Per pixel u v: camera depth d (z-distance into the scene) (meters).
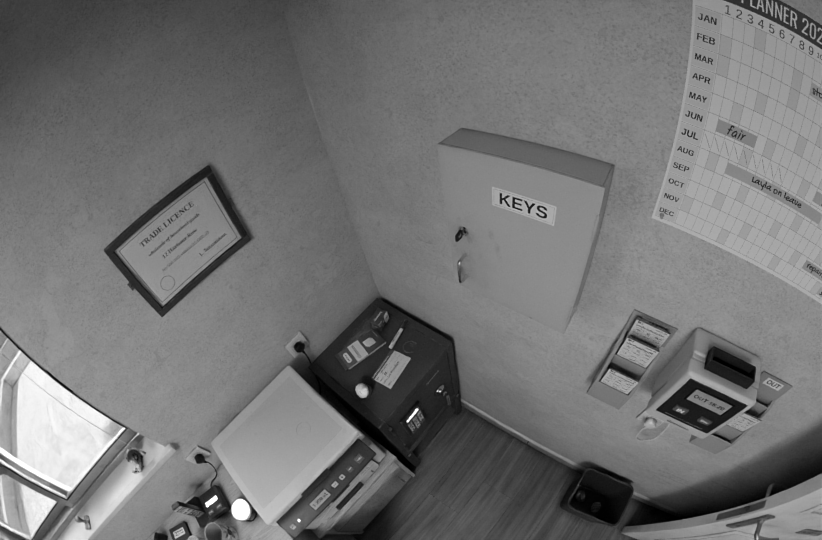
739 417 0.444
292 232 0.992
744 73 0.213
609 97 0.385
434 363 1.163
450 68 0.530
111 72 0.413
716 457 0.611
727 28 0.194
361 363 1.209
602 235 0.548
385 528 1.345
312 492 0.791
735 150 0.284
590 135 0.447
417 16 0.488
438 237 0.902
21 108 0.258
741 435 0.454
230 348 0.939
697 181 0.357
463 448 1.610
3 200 0.283
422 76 0.580
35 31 0.202
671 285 0.493
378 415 1.051
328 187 1.039
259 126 0.771
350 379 1.167
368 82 0.678
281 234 0.962
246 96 0.706
